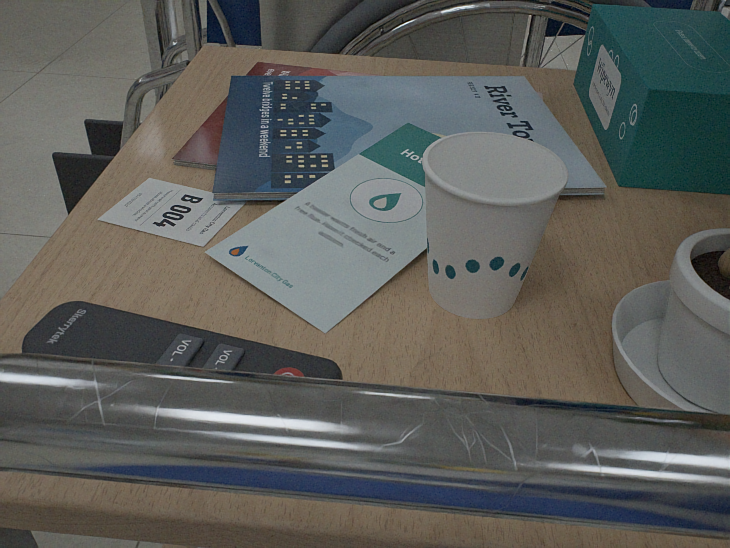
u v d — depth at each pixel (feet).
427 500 0.501
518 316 1.248
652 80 1.531
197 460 0.502
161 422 0.503
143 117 5.729
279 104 1.867
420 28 2.513
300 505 0.916
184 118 1.863
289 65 2.157
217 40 2.870
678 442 0.496
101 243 1.381
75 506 0.907
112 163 1.647
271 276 1.289
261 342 1.167
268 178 1.540
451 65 2.267
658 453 0.490
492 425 0.502
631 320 1.201
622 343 1.181
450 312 1.249
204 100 1.964
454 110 1.880
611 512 0.494
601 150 1.804
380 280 1.296
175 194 1.538
